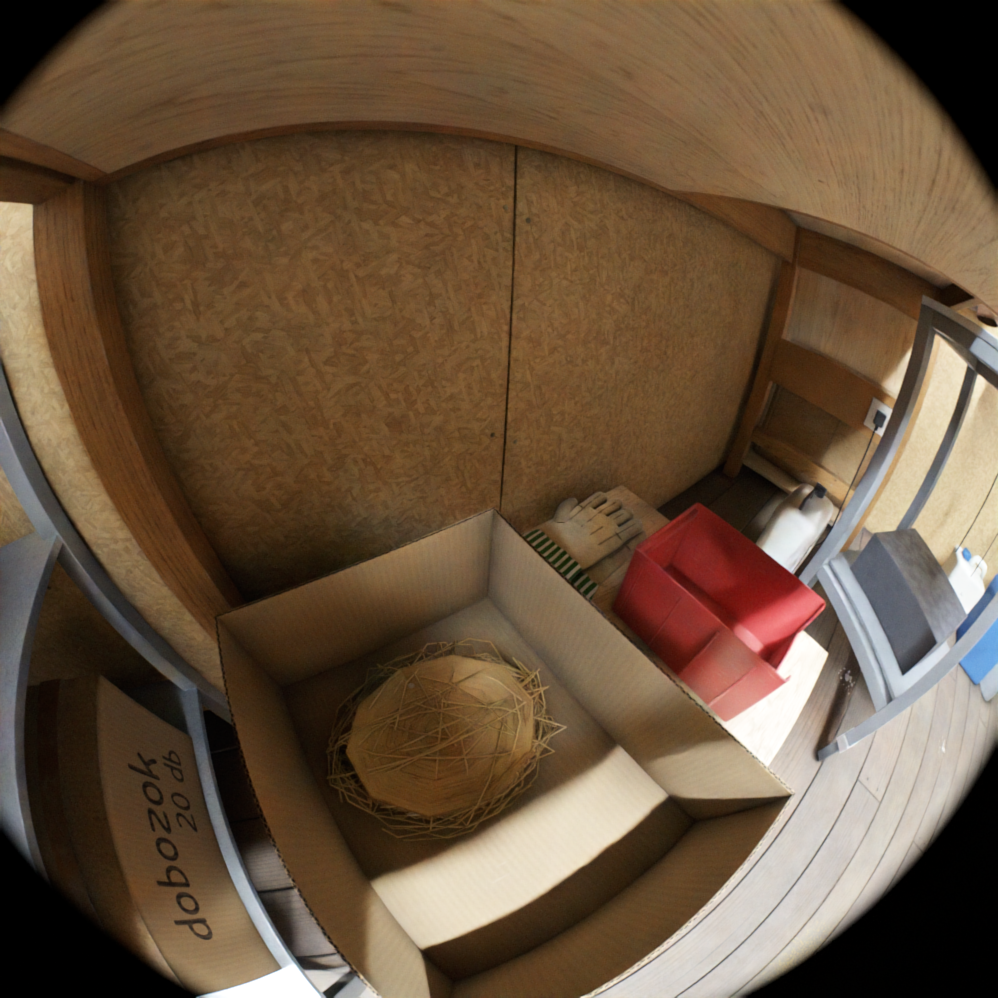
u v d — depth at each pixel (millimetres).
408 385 383
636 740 269
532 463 554
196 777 257
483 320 387
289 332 290
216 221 203
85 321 135
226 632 259
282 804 163
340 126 181
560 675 364
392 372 366
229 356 270
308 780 241
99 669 299
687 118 125
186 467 291
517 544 359
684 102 106
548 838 218
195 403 270
